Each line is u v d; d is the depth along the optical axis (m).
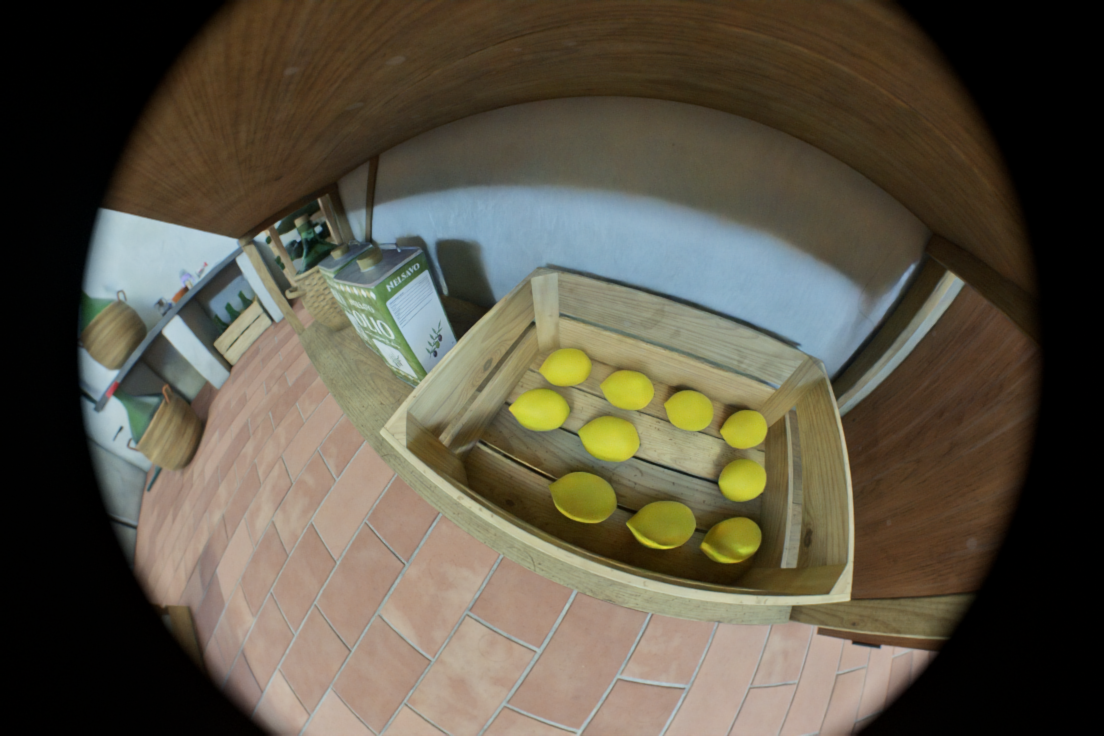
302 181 0.198
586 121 0.213
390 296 0.240
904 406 0.117
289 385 0.523
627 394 0.322
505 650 0.178
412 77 0.071
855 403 0.239
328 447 0.402
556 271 0.338
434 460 0.208
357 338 0.502
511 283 0.474
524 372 0.407
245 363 0.585
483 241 0.426
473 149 0.291
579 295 0.346
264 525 0.196
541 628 0.213
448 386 0.236
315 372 0.568
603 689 0.122
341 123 0.089
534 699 0.108
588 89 0.156
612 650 0.178
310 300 0.411
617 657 0.167
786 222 0.183
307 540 0.229
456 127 0.267
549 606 0.243
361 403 0.370
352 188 0.462
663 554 0.210
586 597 0.254
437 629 0.188
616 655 0.170
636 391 0.319
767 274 0.240
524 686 0.127
